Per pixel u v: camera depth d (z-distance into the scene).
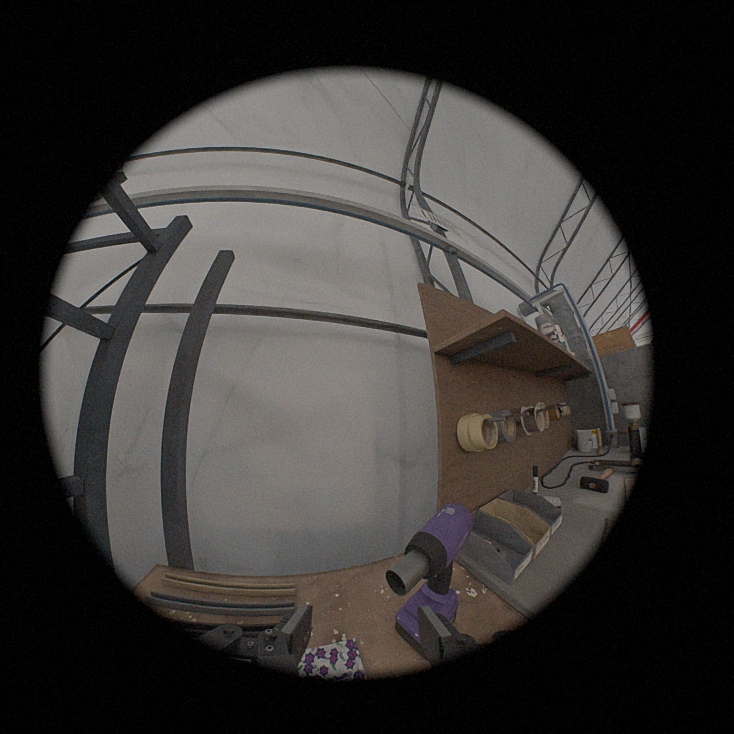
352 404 0.775
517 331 0.298
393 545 0.638
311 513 0.604
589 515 0.203
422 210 0.886
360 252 1.059
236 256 0.808
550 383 0.743
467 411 0.454
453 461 0.399
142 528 0.361
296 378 0.737
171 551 0.186
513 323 0.269
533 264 2.172
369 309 0.937
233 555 0.459
